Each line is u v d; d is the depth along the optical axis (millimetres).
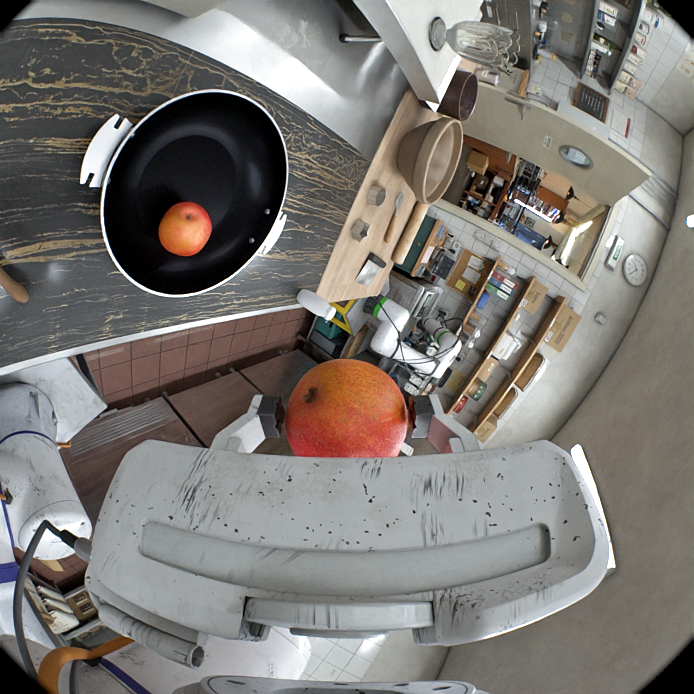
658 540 442
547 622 688
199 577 58
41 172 135
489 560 63
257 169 376
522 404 2368
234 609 51
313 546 72
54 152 136
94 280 269
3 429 207
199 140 280
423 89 411
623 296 1689
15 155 93
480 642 950
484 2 808
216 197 362
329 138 470
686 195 894
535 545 63
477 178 4819
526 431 2379
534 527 69
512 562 61
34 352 218
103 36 82
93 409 477
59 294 229
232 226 414
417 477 93
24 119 77
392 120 584
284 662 94
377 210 806
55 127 118
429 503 83
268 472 96
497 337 2257
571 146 1283
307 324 2848
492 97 1343
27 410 272
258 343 2306
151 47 139
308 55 300
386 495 87
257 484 91
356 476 95
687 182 843
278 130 314
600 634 325
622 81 890
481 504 80
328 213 621
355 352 2696
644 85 672
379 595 59
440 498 84
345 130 490
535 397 2293
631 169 958
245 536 73
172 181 288
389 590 60
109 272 284
